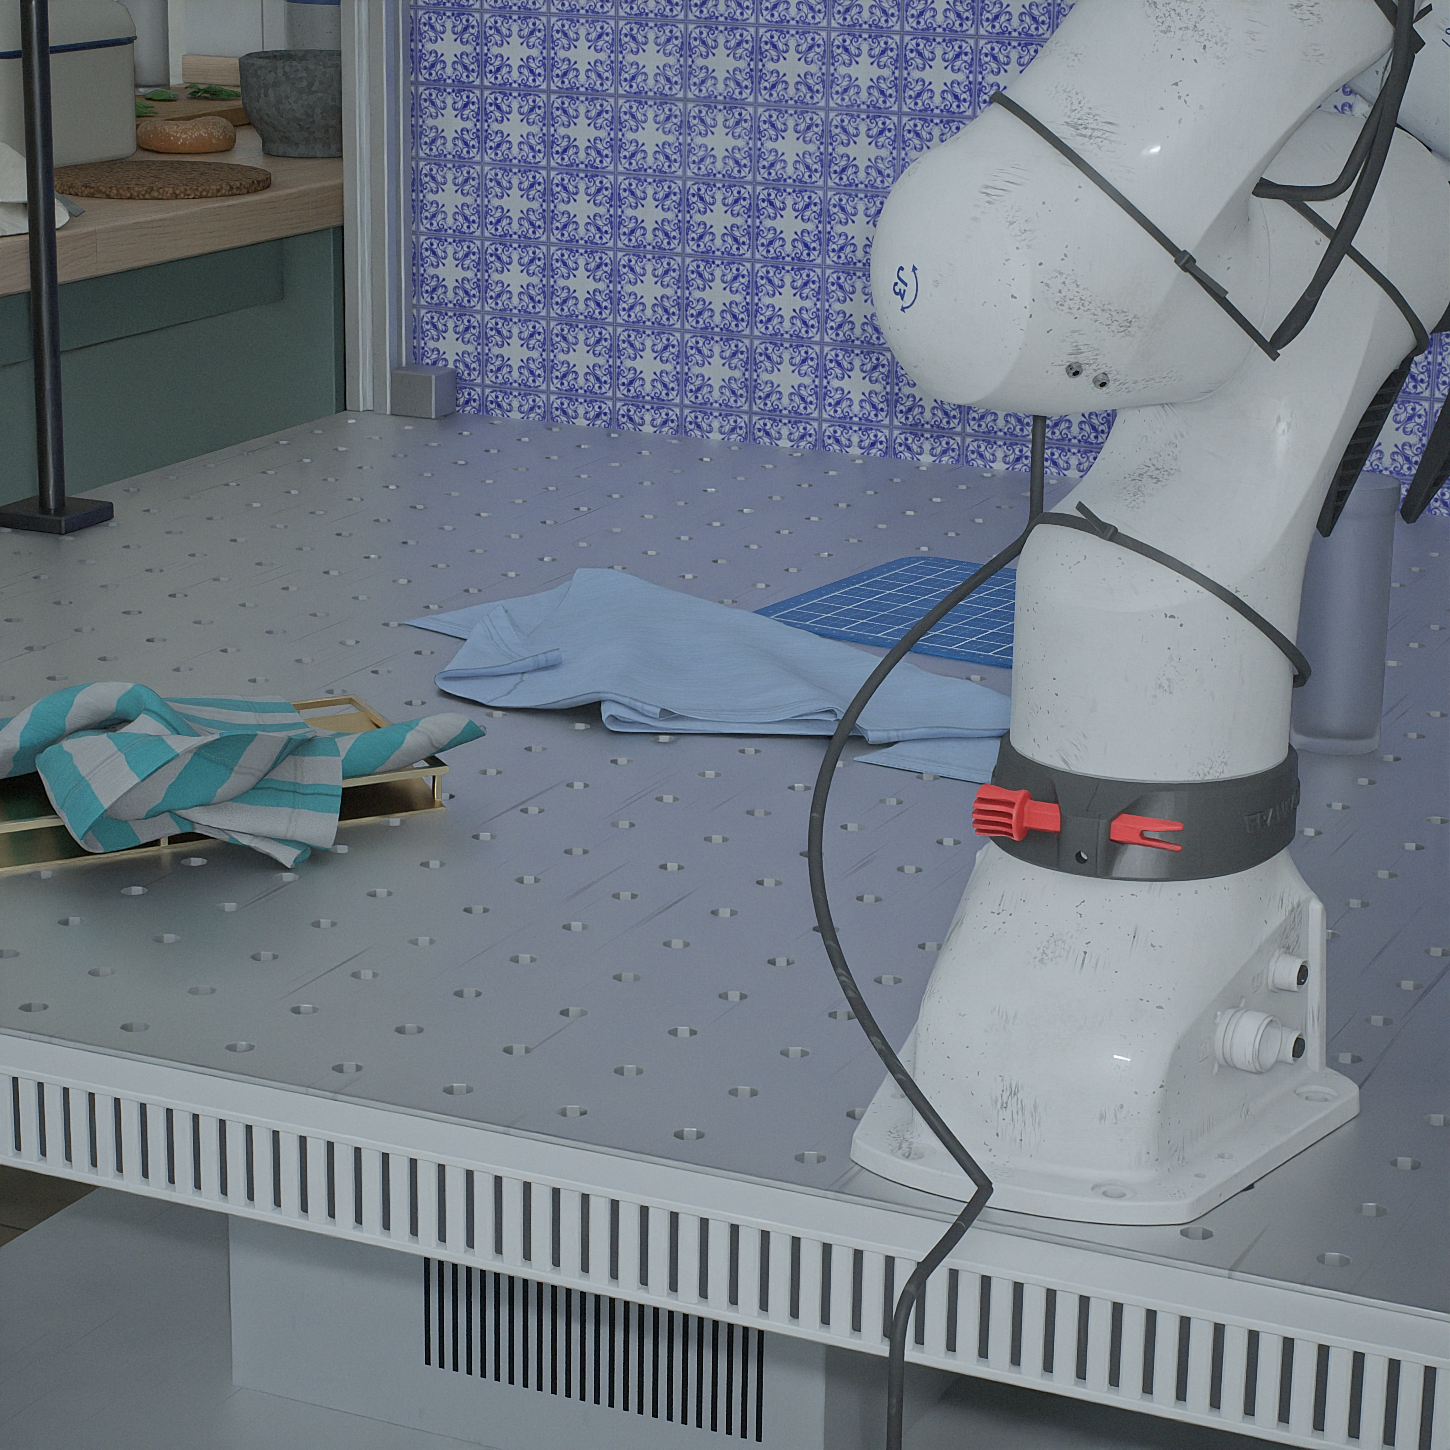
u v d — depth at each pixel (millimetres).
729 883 1686
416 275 2818
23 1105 1454
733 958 1583
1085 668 1360
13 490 3283
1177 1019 1328
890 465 2650
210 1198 1423
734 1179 1349
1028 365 1284
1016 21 2555
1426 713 1999
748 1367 2142
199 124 3191
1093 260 1272
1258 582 1352
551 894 1666
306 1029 1489
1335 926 1637
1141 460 1395
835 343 2676
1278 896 1391
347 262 2796
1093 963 1339
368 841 1741
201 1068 1447
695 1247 1330
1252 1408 1249
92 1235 2547
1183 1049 1329
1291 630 1378
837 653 2064
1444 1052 1482
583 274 2754
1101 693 1359
